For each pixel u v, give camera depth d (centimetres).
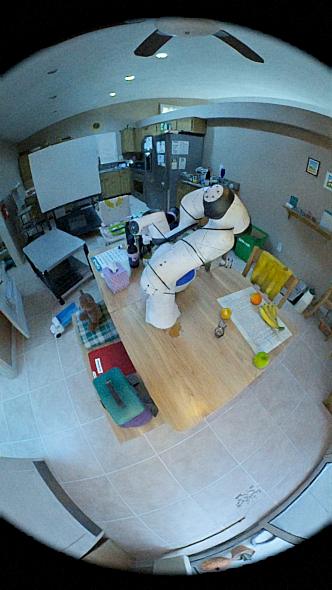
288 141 124.2
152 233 78.8
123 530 36.8
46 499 32.3
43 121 172.5
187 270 59.7
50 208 212.7
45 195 193.6
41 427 96.0
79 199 233.6
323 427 90.4
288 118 92.4
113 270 98.8
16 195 238.1
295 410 111.0
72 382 131.4
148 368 74.2
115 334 113.2
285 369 140.7
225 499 63.6
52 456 79.5
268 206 208.5
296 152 125.7
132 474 82.5
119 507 57.3
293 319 181.0
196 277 114.3
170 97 308.4
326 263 162.4
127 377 69.8
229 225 49.1
